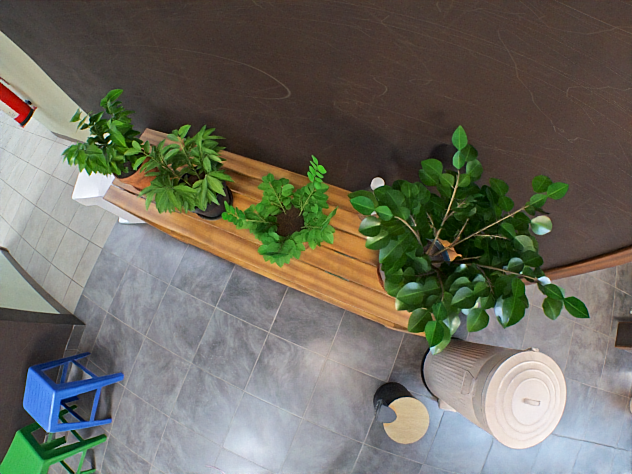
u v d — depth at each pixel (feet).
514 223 1.420
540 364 2.350
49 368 3.458
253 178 3.020
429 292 1.258
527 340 4.186
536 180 1.291
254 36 1.446
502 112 1.290
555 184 1.211
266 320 4.521
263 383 4.245
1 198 5.749
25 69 2.599
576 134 1.150
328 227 2.170
